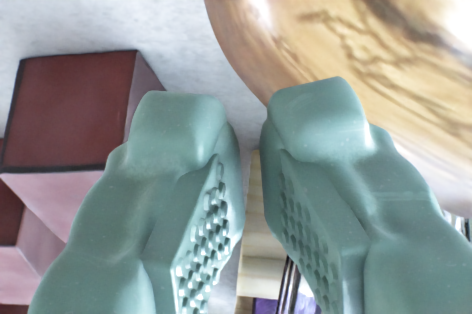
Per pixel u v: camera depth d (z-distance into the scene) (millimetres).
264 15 322
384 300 203
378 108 324
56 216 525
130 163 228
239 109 536
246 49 333
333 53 318
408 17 310
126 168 229
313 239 217
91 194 225
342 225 211
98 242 215
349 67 318
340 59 318
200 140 224
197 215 218
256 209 550
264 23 323
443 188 350
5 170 494
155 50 501
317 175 222
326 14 314
